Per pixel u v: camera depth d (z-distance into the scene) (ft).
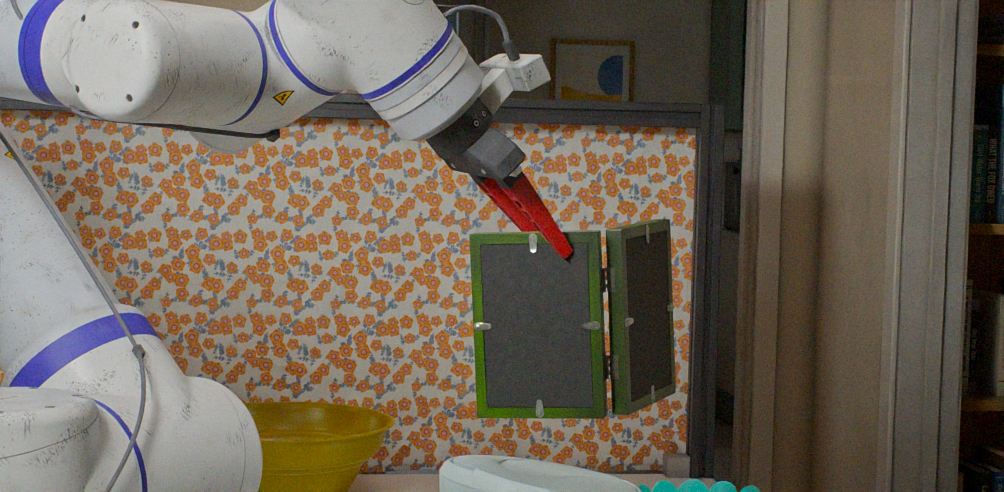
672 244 8.799
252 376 8.572
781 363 11.333
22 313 4.962
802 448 11.410
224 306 8.531
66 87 4.261
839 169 10.940
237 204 8.494
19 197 5.148
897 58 9.875
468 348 8.697
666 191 8.778
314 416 8.269
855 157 10.656
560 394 4.838
